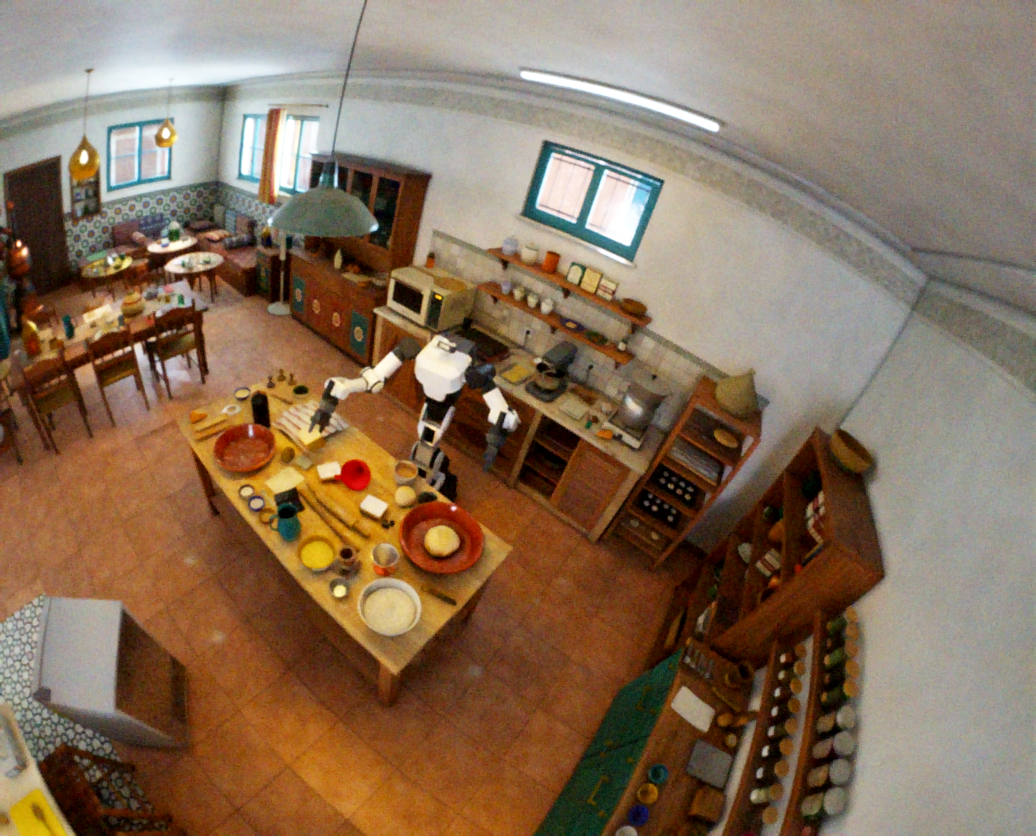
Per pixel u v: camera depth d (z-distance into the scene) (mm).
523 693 2181
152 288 3055
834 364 2213
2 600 1210
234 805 1205
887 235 1521
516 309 3459
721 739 1346
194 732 1409
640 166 2412
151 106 3566
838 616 1179
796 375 2404
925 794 352
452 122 2974
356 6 1010
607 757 1574
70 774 590
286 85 3736
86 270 3572
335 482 2010
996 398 802
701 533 3320
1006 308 795
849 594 1246
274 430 2149
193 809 1083
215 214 5630
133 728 975
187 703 1510
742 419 2430
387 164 3400
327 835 1264
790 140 1187
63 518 1885
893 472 1424
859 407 2120
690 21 625
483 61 1861
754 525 2237
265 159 4164
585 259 2944
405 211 3375
